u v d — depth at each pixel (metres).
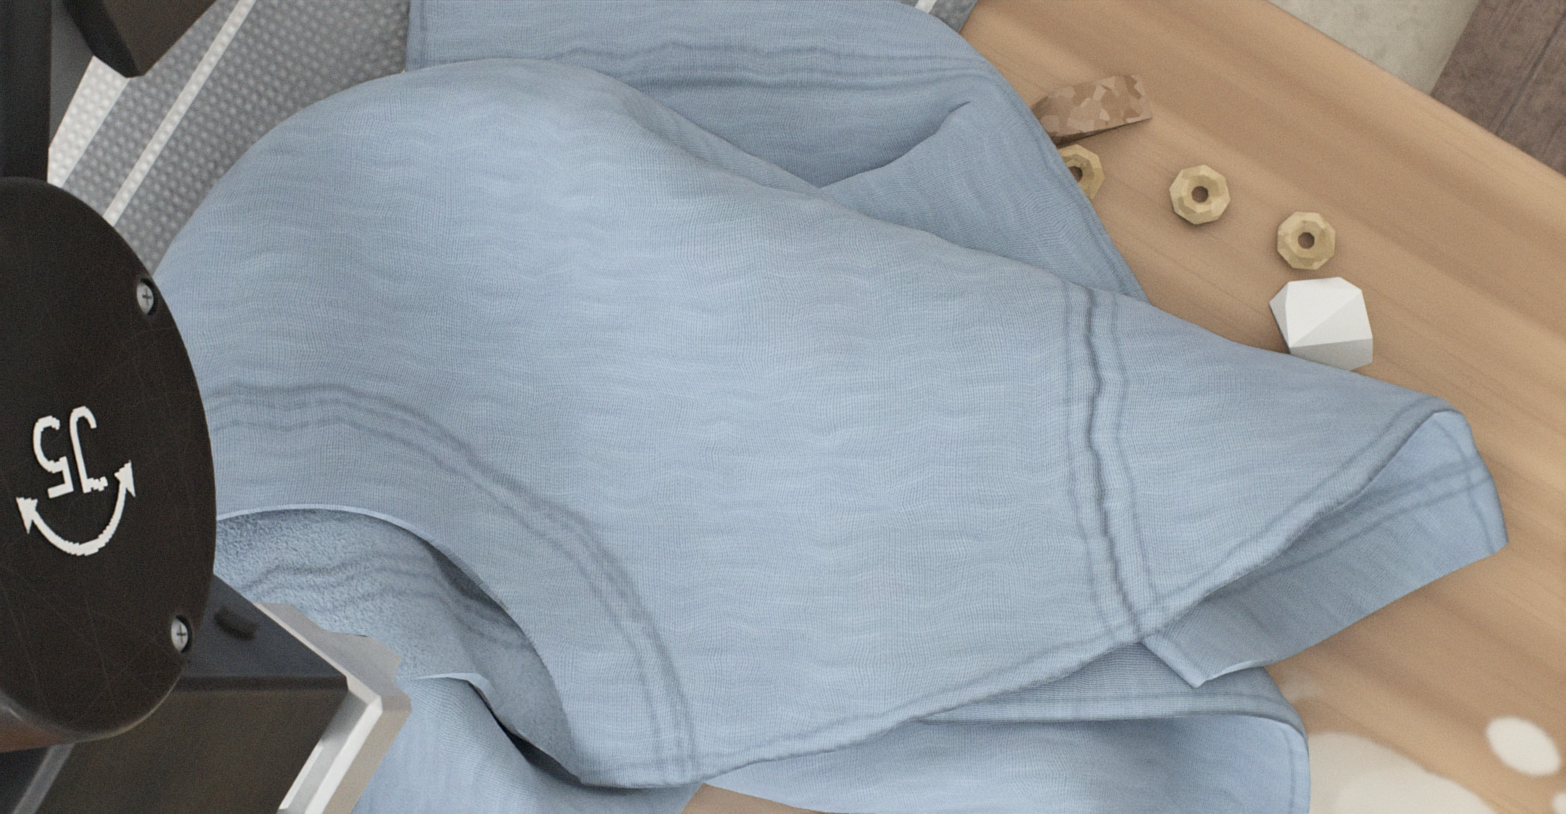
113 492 0.315
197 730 0.394
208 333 0.593
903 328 0.582
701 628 0.593
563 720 0.597
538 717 0.597
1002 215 0.611
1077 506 0.589
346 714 0.433
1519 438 0.634
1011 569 0.587
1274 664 0.629
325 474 0.584
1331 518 0.622
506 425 0.605
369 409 0.591
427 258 0.608
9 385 0.301
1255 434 0.594
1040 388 0.587
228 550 0.588
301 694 0.414
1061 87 0.643
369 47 0.644
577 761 0.596
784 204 0.583
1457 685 0.628
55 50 0.351
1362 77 0.643
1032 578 0.587
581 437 0.603
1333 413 0.600
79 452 0.310
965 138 0.612
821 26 0.630
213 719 0.396
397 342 0.599
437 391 0.601
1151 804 0.597
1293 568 0.617
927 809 0.593
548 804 0.588
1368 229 0.639
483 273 0.608
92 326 0.317
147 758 0.387
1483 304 0.637
